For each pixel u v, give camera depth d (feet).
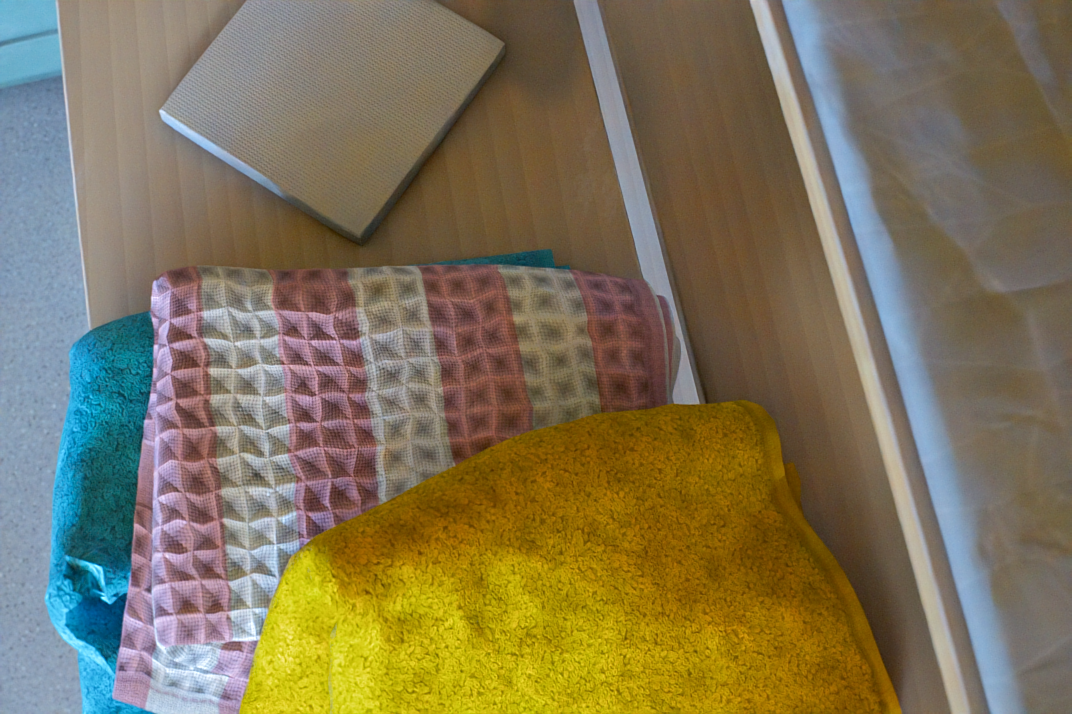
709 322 2.011
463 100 2.087
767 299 2.021
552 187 2.073
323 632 1.682
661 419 1.788
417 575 1.617
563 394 1.816
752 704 1.741
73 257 6.940
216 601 1.724
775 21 1.362
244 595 1.740
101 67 2.138
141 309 2.021
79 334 6.821
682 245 2.046
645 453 1.756
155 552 1.721
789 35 1.358
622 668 1.701
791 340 2.002
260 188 2.075
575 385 1.823
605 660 1.694
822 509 1.931
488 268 1.872
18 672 6.339
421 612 1.618
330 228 2.056
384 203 2.037
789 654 1.763
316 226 2.057
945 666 1.201
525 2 2.165
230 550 1.742
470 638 1.644
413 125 2.074
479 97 2.117
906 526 1.241
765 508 1.838
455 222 2.058
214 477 1.755
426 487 1.679
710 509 1.786
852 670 1.795
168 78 2.131
